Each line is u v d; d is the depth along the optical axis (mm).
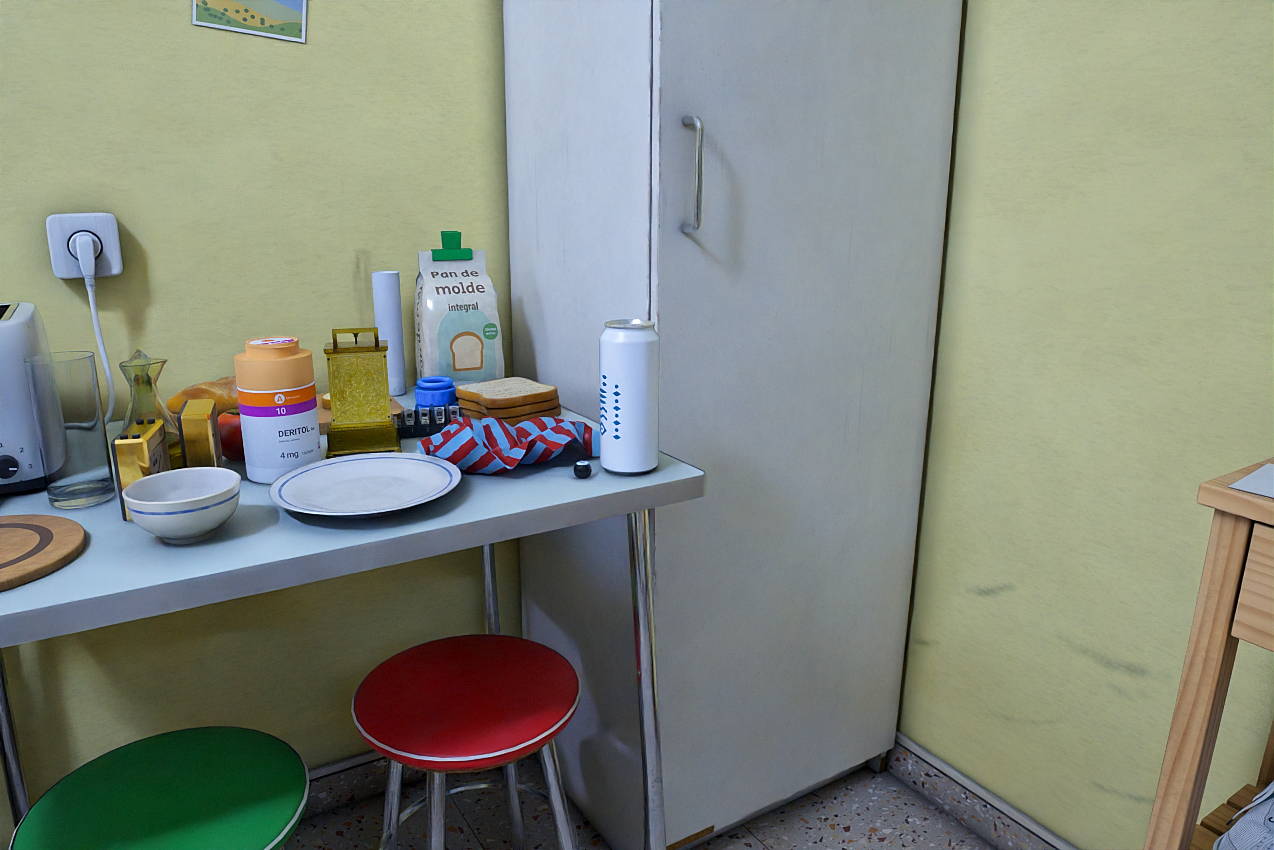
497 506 871
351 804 1514
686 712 1273
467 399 1188
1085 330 1179
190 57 1147
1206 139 1011
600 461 980
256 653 1378
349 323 1342
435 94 1331
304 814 1472
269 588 740
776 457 1252
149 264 1178
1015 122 1224
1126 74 1081
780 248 1170
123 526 811
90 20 1078
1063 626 1267
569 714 1035
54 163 1093
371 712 1024
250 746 953
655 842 1105
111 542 774
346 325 1340
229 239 1225
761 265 1159
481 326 1280
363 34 1256
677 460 1019
